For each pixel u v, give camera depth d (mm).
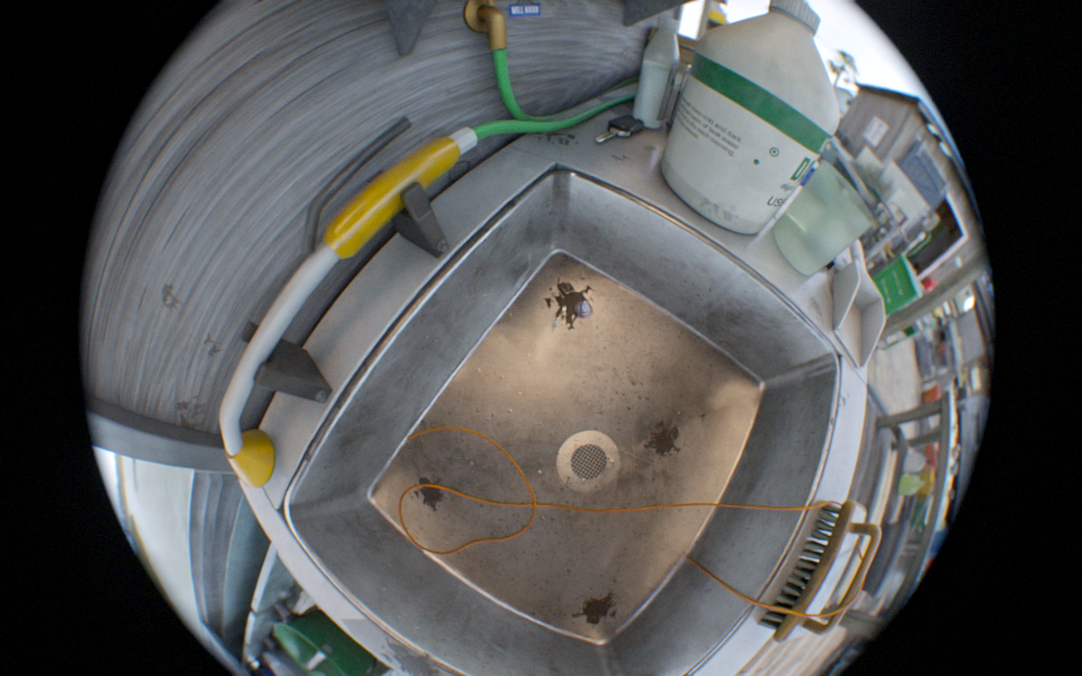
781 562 98
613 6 197
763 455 222
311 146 115
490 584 220
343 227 131
